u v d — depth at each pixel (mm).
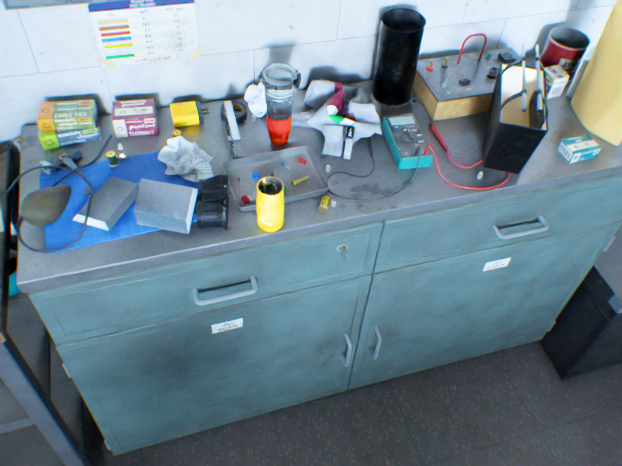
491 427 1848
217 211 1096
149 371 1357
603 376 1991
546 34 1576
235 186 1212
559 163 1323
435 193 1237
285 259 1197
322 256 1229
